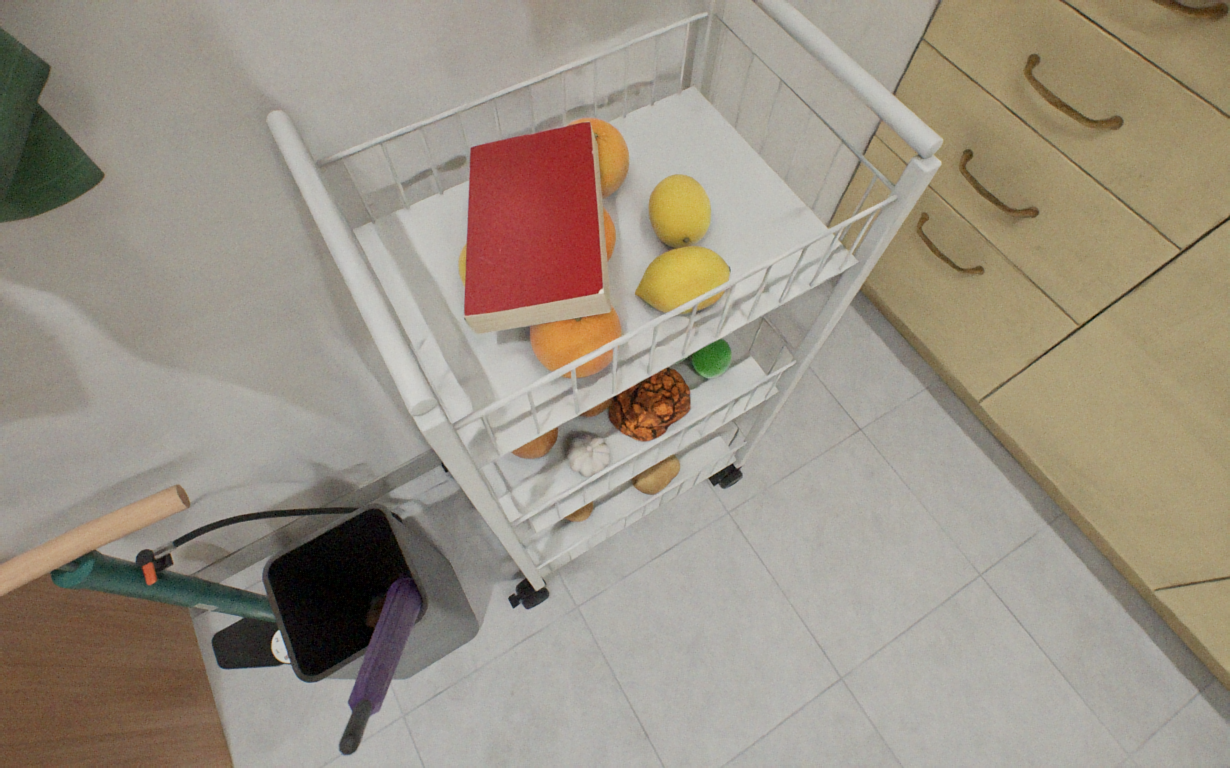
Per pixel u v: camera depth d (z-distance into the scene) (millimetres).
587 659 1074
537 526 781
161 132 475
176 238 551
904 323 1341
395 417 999
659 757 1012
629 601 1117
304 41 478
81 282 537
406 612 612
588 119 583
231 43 452
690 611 1111
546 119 669
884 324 1380
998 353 1068
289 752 1009
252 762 1002
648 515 1186
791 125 933
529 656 1075
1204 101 671
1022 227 921
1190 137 695
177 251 562
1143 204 767
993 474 1230
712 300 541
